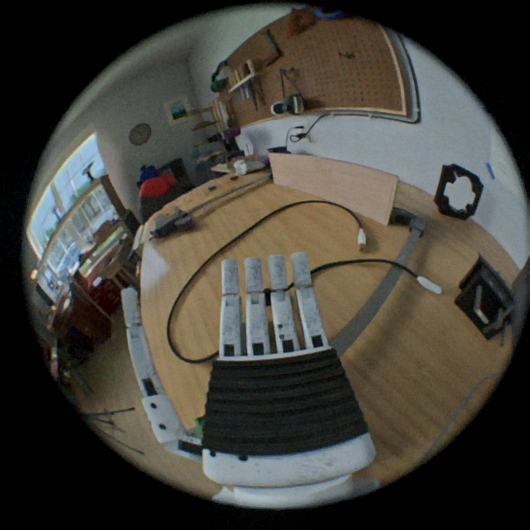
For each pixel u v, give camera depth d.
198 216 0.392
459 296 0.105
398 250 0.197
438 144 0.192
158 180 0.702
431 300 0.131
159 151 1.136
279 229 0.279
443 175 0.173
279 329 0.102
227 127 0.988
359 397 0.090
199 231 0.332
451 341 0.085
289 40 0.166
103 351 0.817
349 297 0.168
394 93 0.175
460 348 0.071
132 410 0.428
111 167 0.825
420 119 0.186
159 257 0.296
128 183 1.076
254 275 0.125
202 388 0.116
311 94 0.372
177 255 0.285
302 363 0.073
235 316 0.109
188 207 0.468
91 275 1.063
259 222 0.303
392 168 0.381
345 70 0.208
